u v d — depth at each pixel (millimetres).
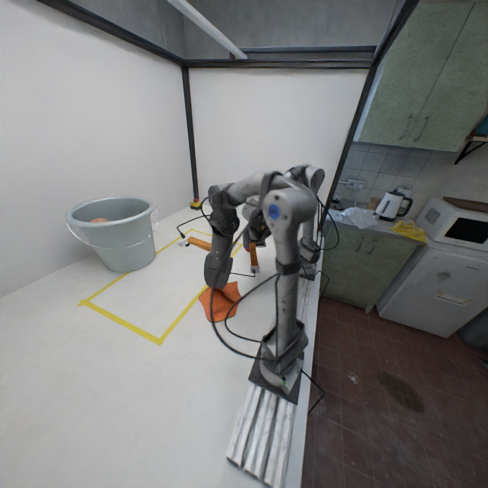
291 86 936
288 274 328
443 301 1430
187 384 475
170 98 1046
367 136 1302
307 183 559
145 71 881
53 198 696
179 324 612
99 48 702
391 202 1433
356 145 1602
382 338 1576
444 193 1564
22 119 577
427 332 1666
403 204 1593
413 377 1335
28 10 534
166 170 1159
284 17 1372
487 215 1201
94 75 710
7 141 562
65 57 627
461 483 932
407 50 1050
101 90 743
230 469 364
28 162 613
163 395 452
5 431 380
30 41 552
